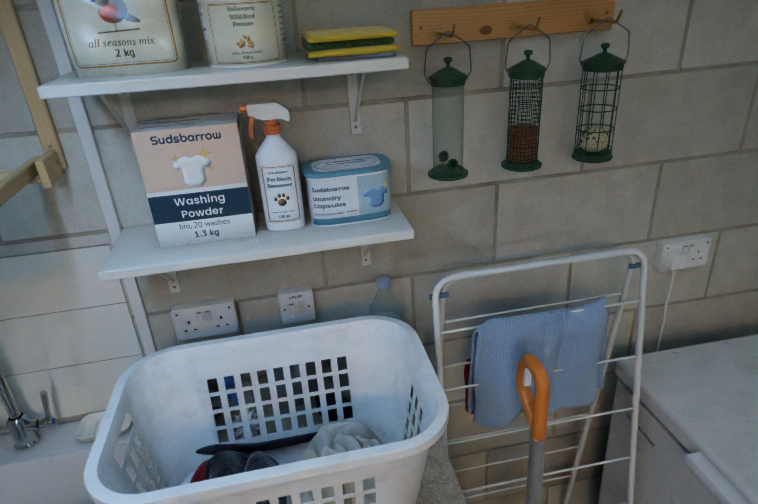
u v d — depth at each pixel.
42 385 1.349
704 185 1.498
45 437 1.356
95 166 1.150
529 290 1.531
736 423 1.286
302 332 1.155
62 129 1.122
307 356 1.173
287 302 1.356
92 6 0.905
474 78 1.246
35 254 1.211
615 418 1.575
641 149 1.411
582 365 1.300
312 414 1.312
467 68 1.233
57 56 1.053
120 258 1.083
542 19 1.204
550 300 1.561
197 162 1.057
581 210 1.453
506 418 1.303
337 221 1.161
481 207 1.390
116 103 1.121
